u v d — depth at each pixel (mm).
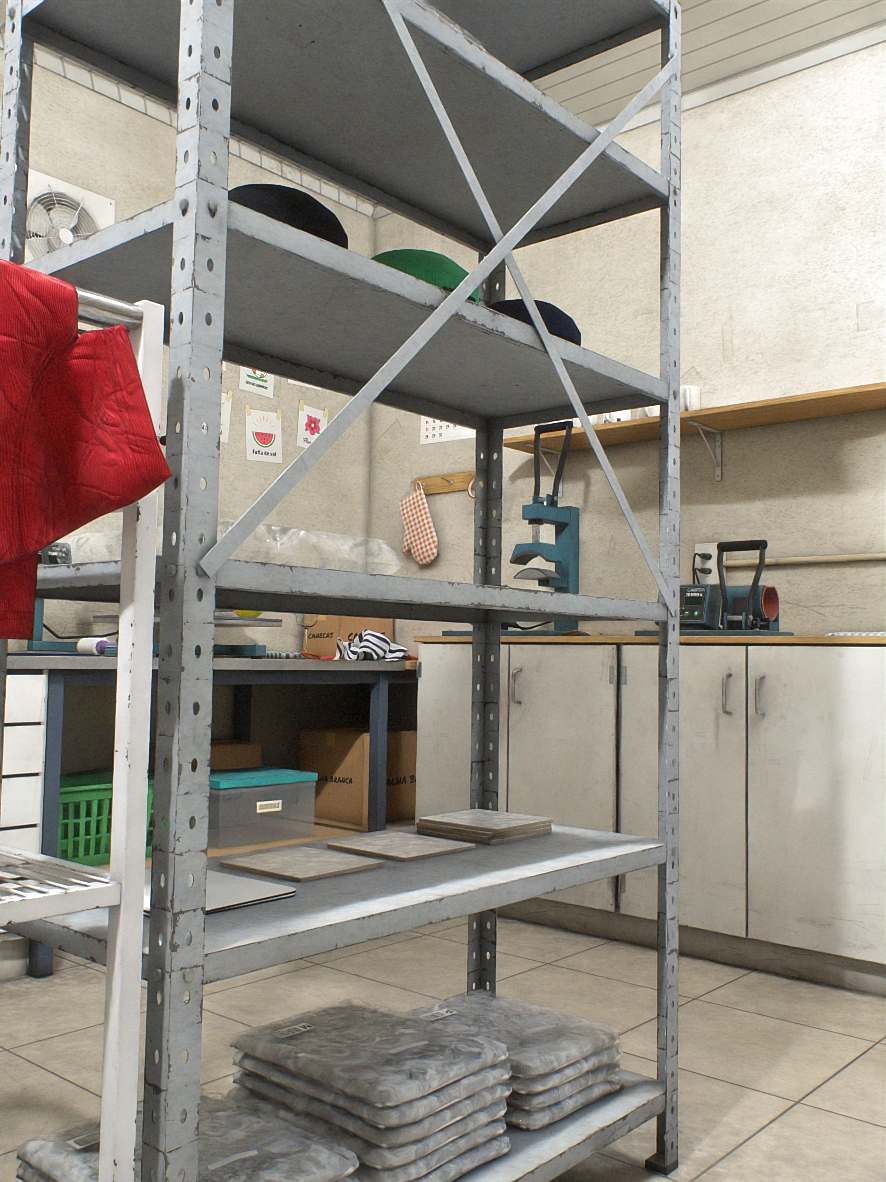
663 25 1746
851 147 3196
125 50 1348
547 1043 1535
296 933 1062
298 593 1078
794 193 3303
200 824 977
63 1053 2028
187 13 1022
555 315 1588
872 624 3072
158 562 1002
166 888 961
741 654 2691
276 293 1284
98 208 3491
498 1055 1382
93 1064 1976
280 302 1316
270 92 1442
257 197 1197
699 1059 2055
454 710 3283
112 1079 908
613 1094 1580
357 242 4413
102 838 2794
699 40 3222
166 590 988
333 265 1127
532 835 1654
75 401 899
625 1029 2215
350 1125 1270
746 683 2685
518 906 3148
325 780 3671
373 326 1405
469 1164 1323
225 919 1108
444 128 1265
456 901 1247
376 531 4379
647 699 2855
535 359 1546
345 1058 1346
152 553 947
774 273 3330
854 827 2486
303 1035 1427
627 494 3623
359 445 4387
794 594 3227
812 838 2548
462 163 1289
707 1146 1685
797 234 3289
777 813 2607
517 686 3134
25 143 1275
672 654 1646
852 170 3190
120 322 936
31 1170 1197
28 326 857
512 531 3928
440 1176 1290
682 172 3561
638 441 3596
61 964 2605
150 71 1395
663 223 1725
